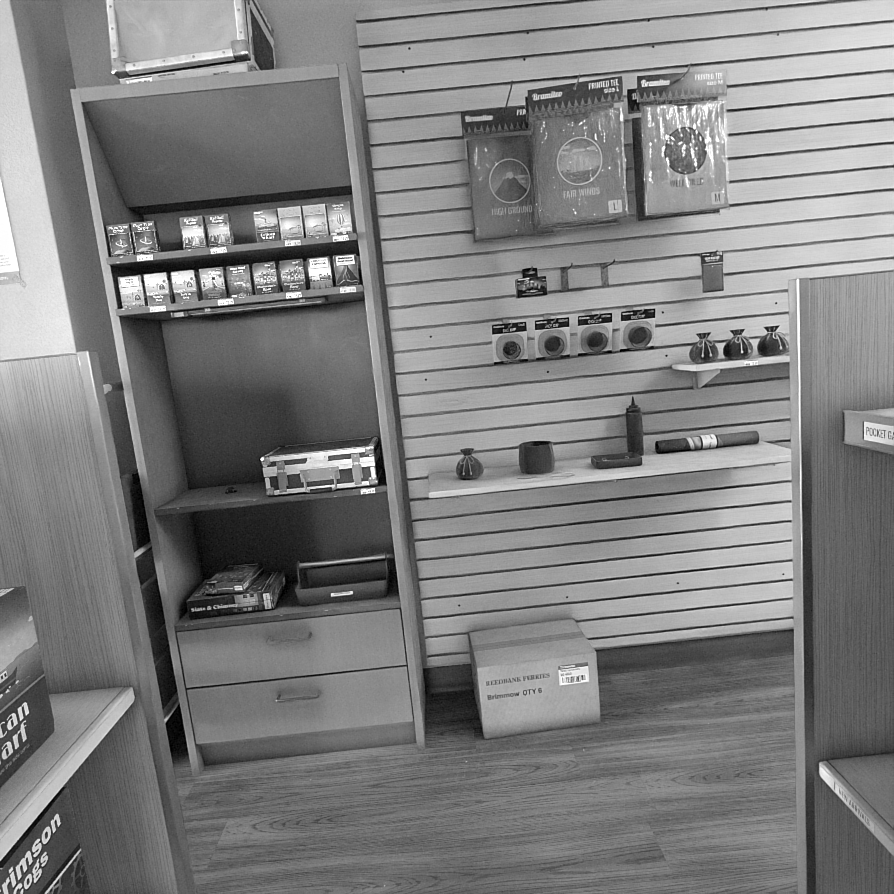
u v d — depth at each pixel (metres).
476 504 2.275
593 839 1.626
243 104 1.774
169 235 2.066
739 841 1.574
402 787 1.893
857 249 2.172
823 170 2.129
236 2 1.729
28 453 0.860
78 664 0.908
